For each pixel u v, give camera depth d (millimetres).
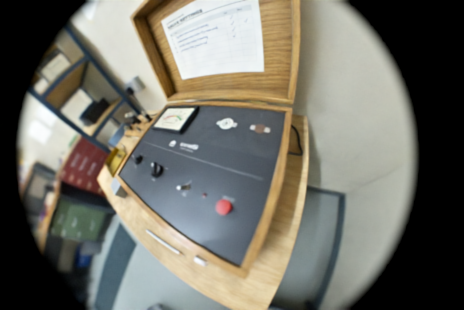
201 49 243
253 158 195
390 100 120
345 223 524
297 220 204
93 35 248
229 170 197
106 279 781
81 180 975
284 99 218
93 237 951
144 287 715
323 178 617
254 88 275
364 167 354
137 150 316
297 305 395
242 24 163
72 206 753
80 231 802
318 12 99
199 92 342
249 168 188
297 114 361
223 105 289
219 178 195
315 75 222
